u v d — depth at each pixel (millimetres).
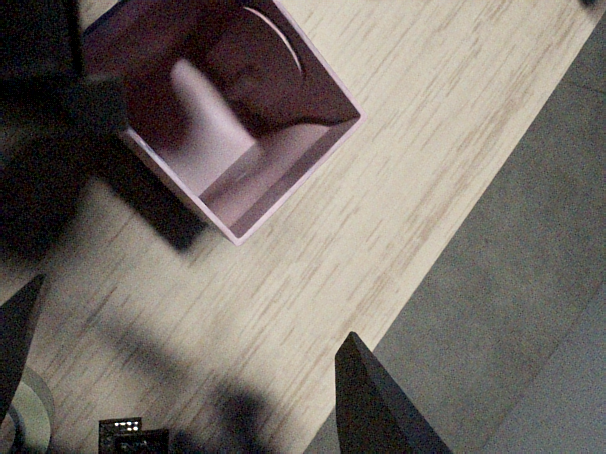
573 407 1393
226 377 264
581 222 1574
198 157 238
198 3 186
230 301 261
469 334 1472
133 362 248
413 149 288
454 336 1456
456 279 1442
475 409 1501
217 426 264
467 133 299
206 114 238
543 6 309
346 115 176
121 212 241
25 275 230
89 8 229
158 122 231
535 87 312
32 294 101
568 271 1573
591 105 1551
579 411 1371
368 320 288
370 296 287
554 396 1463
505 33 301
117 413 248
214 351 261
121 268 243
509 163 1467
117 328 244
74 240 235
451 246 1428
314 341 278
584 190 1568
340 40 269
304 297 274
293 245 270
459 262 1441
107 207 238
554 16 312
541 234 1526
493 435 1522
